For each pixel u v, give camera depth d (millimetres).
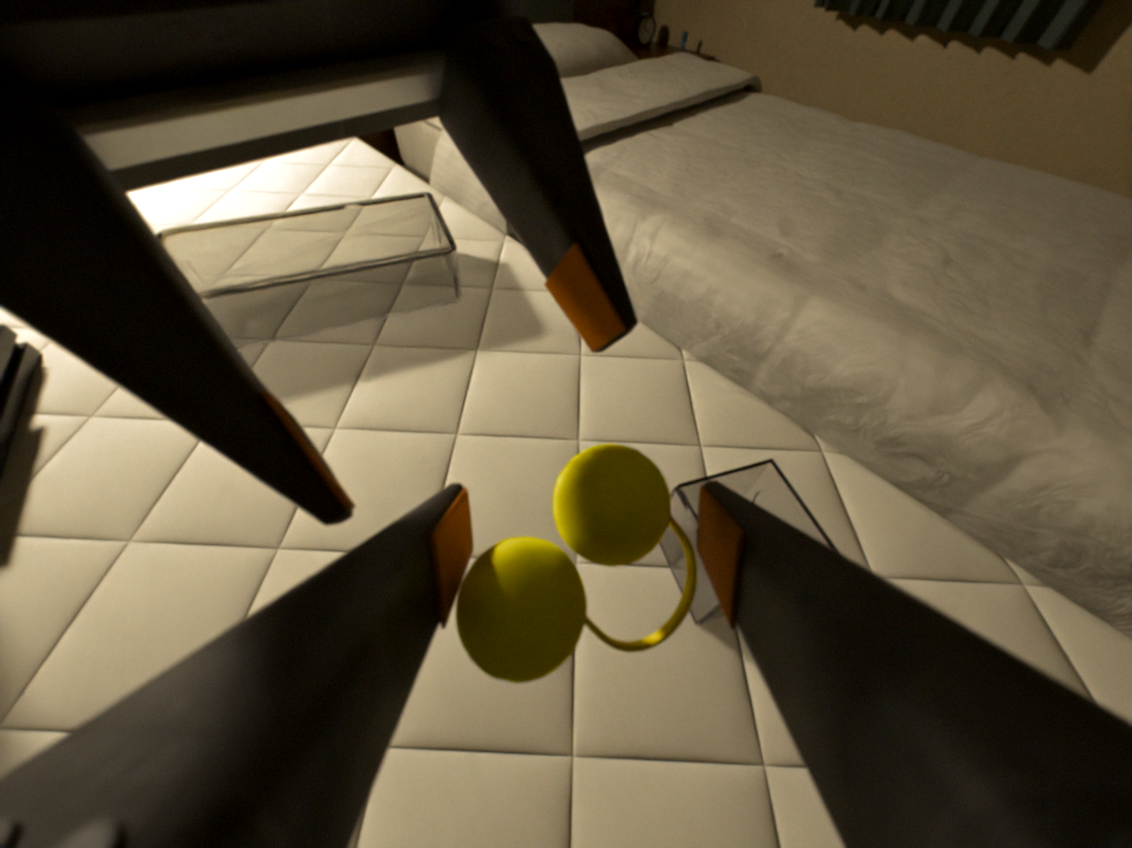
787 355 677
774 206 847
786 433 412
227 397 68
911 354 585
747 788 247
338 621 56
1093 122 1193
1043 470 518
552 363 463
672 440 403
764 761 255
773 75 1683
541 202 106
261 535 333
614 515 90
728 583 84
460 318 506
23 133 63
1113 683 287
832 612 56
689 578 108
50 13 64
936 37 1323
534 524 345
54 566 313
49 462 367
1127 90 1128
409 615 70
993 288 691
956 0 1176
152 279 67
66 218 63
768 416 425
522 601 82
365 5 89
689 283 752
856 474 385
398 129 1354
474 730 260
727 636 298
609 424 412
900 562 335
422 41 104
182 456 375
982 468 556
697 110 1232
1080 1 1032
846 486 377
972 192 923
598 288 106
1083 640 303
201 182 704
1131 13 1068
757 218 817
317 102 95
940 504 622
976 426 547
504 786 245
